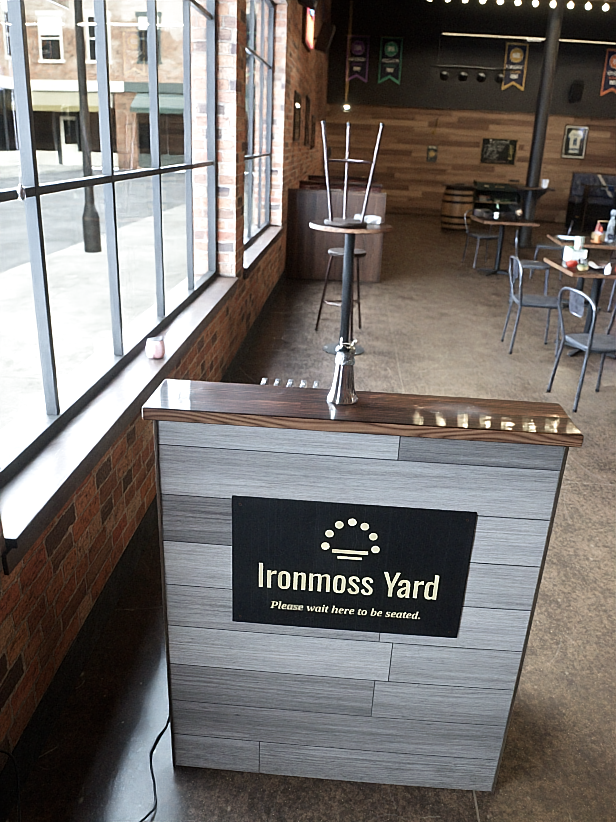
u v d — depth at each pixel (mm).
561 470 1467
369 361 5489
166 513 1584
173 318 3667
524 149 16549
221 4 4158
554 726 2075
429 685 1721
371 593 1620
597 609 2625
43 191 2039
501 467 1481
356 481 1518
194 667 1753
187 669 1757
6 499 1817
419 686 1725
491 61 15890
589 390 5050
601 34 15493
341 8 15697
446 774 1836
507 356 5783
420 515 1532
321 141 15302
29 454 2039
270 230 7278
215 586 1652
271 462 1515
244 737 1834
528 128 16364
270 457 1511
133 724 2023
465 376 5234
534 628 2509
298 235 8377
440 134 16564
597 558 2959
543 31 15566
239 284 5017
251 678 1753
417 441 1472
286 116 7512
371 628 1659
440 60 15964
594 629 2512
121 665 2251
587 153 16472
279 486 1536
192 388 1563
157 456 1523
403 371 5285
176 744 1863
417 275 9146
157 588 2648
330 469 1511
